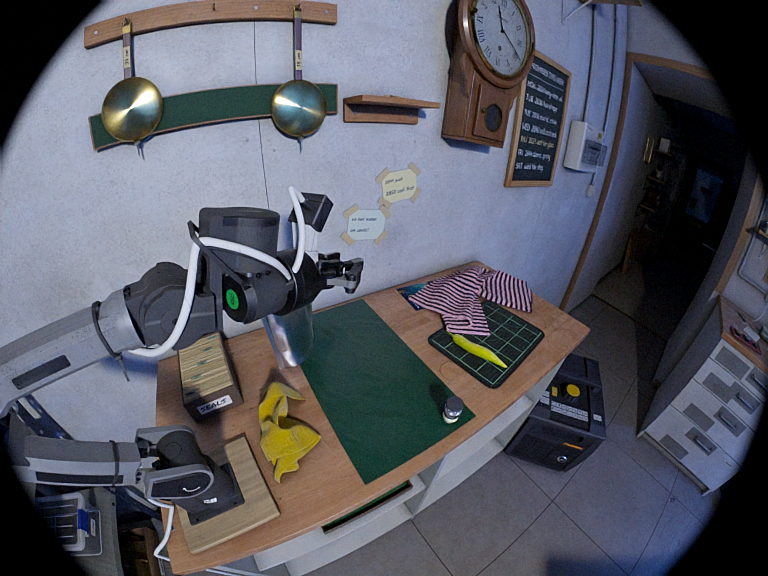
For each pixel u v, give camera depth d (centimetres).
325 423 49.9
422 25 51.3
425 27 51.9
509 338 70.0
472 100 59.9
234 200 53.8
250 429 47.5
